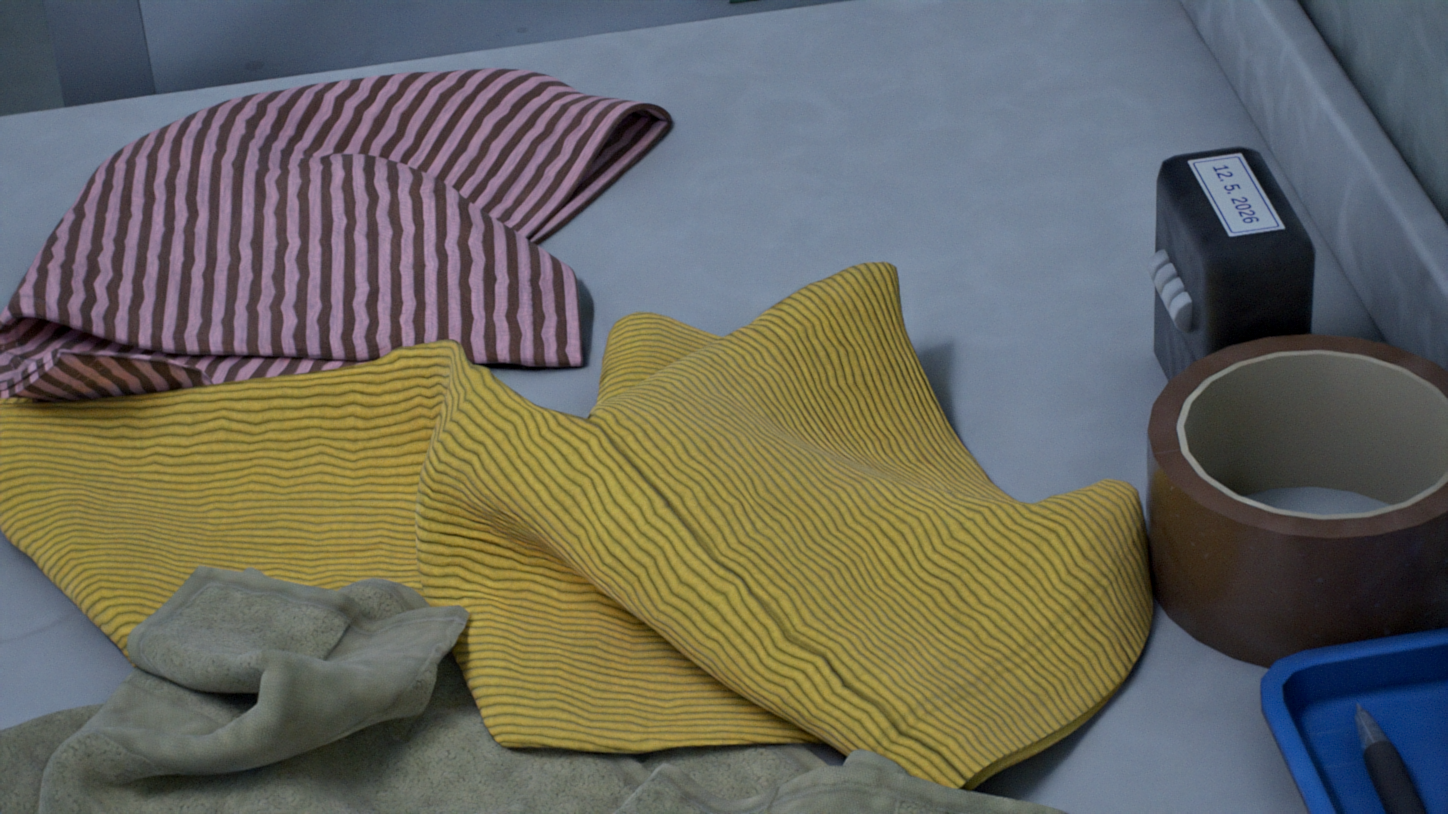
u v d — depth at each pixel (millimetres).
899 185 1092
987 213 1074
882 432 938
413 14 1299
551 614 890
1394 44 993
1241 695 866
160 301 1018
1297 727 846
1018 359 1003
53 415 968
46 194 1123
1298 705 851
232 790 829
